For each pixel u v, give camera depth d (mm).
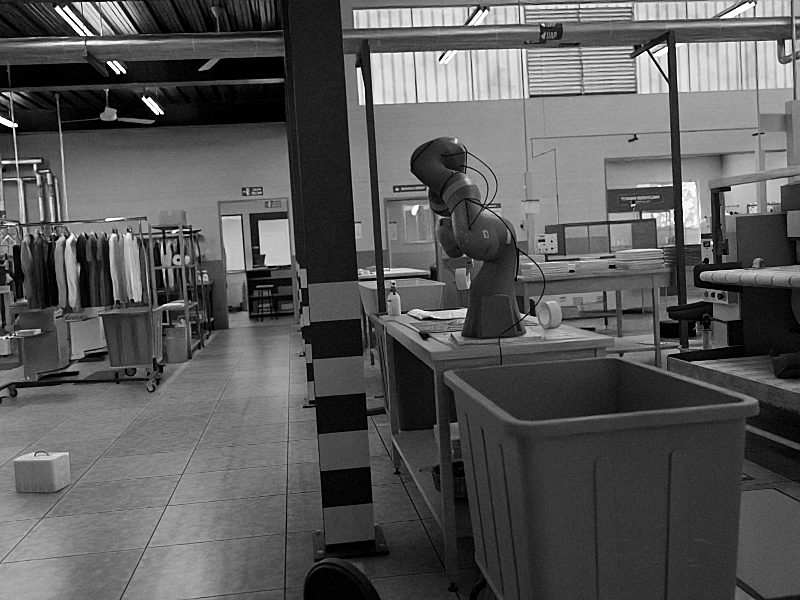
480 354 2840
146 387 8115
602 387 2818
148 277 8145
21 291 7804
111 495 4387
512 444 1994
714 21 7151
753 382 4196
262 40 6664
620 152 14923
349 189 3253
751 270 4914
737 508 2010
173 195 13949
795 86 7228
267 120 12887
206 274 14082
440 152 3168
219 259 14098
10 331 9279
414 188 14468
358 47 6960
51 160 13670
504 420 1944
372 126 6658
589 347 2889
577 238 14896
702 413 1931
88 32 7439
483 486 2426
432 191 3311
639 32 7079
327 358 3273
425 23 14546
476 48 7245
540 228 14799
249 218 18640
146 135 13846
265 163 14121
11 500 4409
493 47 7260
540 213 14786
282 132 14133
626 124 14912
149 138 13855
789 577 2829
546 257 12054
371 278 10270
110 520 3958
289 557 3330
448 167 3206
